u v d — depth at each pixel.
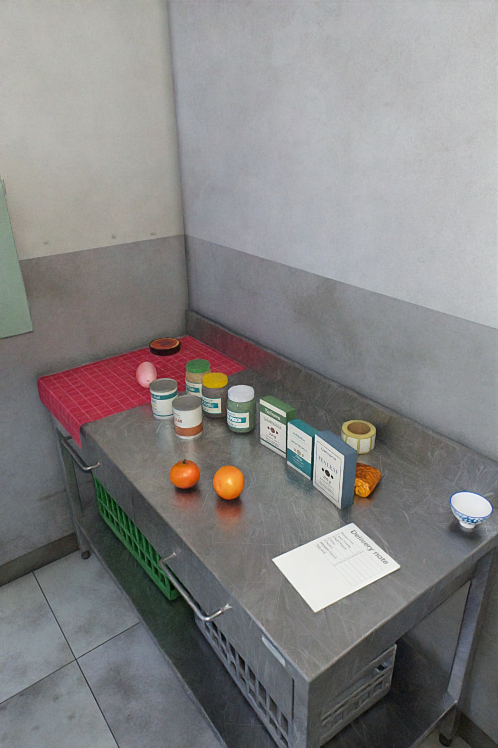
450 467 1.295
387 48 1.154
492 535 1.143
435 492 1.273
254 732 1.396
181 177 1.971
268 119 1.512
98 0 1.625
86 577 2.153
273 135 1.514
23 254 1.745
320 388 1.612
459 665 1.414
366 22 1.178
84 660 1.828
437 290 1.221
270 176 1.573
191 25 1.675
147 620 1.707
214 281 1.985
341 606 0.988
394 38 1.135
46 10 1.555
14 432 1.935
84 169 1.768
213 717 1.432
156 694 1.716
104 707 1.683
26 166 1.662
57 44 1.600
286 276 1.640
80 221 1.818
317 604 0.988
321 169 1.403
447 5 1.028
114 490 1.538
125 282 1.993
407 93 1.145
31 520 2.103
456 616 1.461
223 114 1.669
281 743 1.329
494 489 1.211
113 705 1.688
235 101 1.606
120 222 1.903
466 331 1.189
